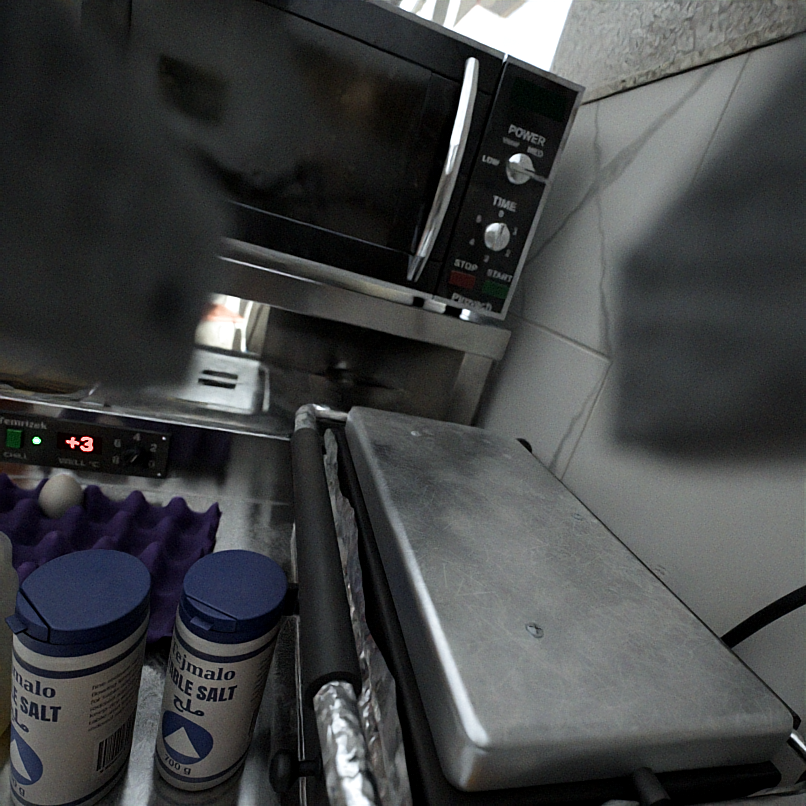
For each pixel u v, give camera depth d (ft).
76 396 2.047
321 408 1.682
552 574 1.000
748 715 0.786
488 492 1.277
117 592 0.975
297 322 3.148
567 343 1.964
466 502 1.188
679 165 1.567
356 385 3.314
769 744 0.799
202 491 2.255
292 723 1.387
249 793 1.196
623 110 1.882
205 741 1.103
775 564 1.099
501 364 2.448
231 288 1.892
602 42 2.096
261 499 2.347
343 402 2.806
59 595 0.931
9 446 1.931
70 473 2.072
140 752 1.211
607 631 0.878
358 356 3.341
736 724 0.765
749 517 1.171
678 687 0.796
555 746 0.649
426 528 1.026
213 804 1.154
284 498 2.376
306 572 0.898
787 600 0.995
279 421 2.348
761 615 1.047
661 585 1.086
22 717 0.944
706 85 1.518
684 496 1.346
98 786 1.069
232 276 1.876
